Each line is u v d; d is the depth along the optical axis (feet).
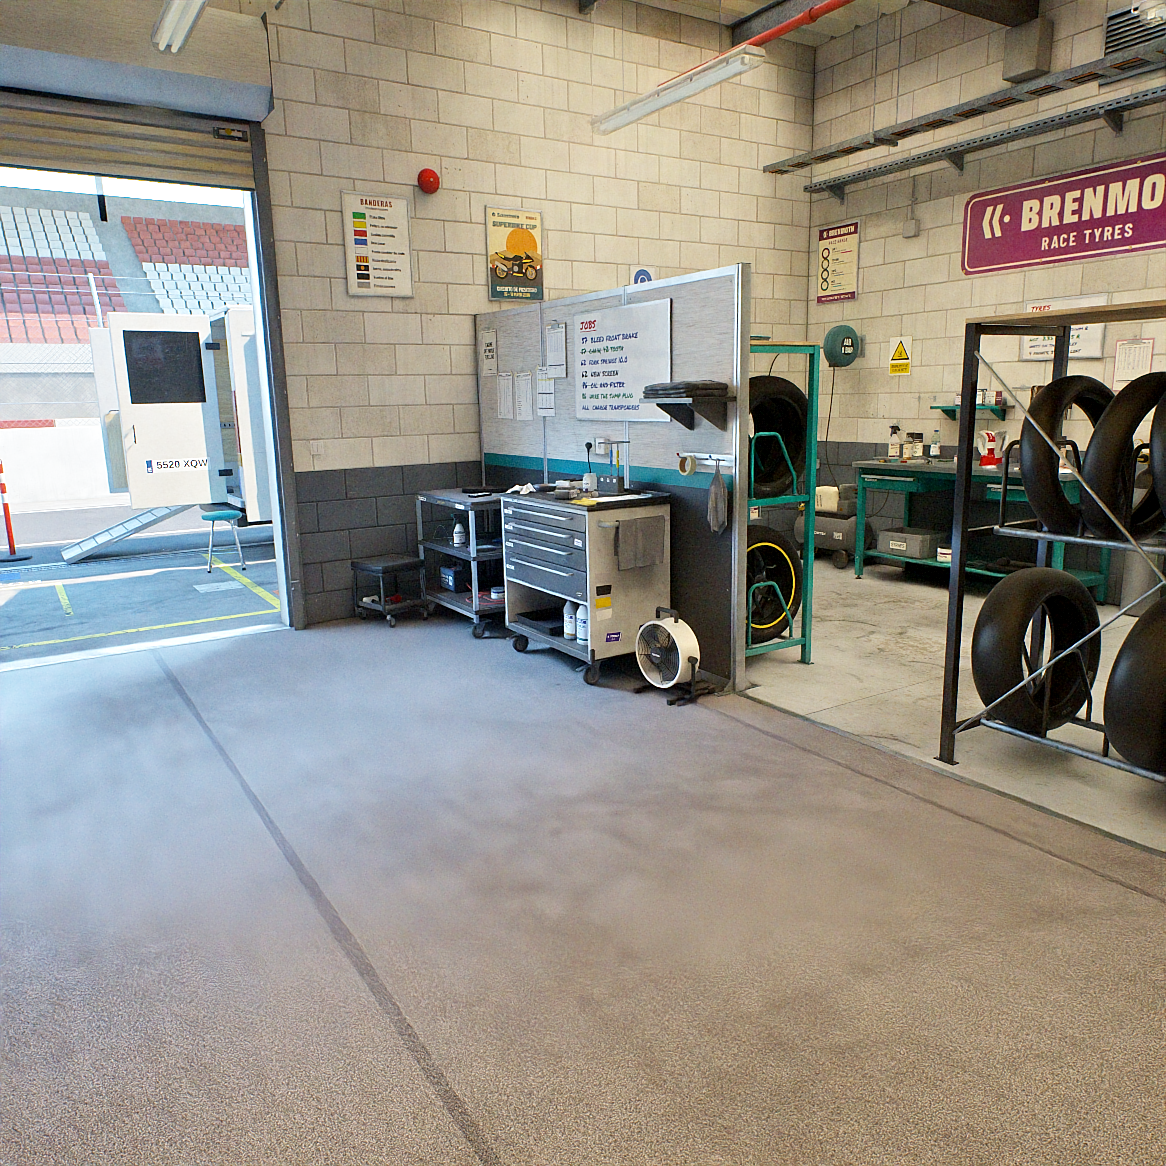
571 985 7.452
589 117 21.409
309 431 19.089
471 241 20.334
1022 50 19.460
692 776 11.443
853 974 7.515
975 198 21.288
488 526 21.449
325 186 18.495
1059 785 10.967
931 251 22.455
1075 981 7.376
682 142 22.895
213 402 26.374
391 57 18.794
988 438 20.364
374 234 19.147
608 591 14.761
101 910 8.733
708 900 8.648
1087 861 9.214
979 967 7.574
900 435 23.892
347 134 18.565
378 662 16.723
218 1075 6.559
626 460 16.380
